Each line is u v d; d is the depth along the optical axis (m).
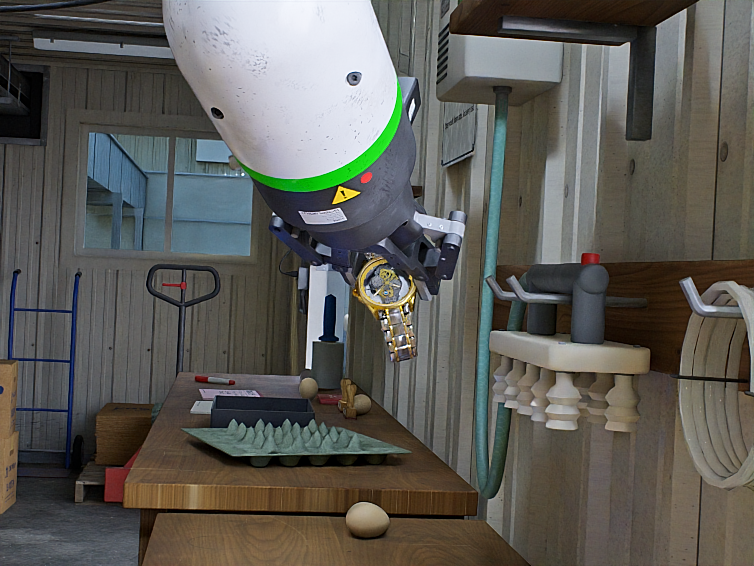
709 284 0.880
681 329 0.930
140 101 7.311
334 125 0.626
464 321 1.905
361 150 0.655
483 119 1.895
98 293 7.297
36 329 7.247
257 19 0.558
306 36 0.569
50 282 7.260
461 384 1.906
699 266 0.900
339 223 0.708
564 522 1.371
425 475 1.841
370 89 0.631
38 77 7.237
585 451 1.241
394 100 0.666
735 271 0.836
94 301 7.291
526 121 1.639
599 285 0.961
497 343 1.112
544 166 1.458
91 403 7.300
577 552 1.305
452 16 1.134
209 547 1.425
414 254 0.823
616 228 1.216
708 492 0.972
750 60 0.923
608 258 1.219
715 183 0.986
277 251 7.429
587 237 1.334
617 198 1.216
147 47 6.323
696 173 0.993
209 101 0.613
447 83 1.465
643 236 1.149
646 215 1.147
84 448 7.297
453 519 1.663
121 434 6.591
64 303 7.272
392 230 0.761
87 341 7.292
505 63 1.363
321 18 0.571
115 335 7.295
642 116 1.074
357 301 3.492
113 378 7.297
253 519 1.599
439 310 2.133
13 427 5.956
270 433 2.022
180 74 7.315
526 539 1.460
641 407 1.136
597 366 0.929
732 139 0.957
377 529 1.505
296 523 1.586
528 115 1.614
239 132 0.628
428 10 2.519
